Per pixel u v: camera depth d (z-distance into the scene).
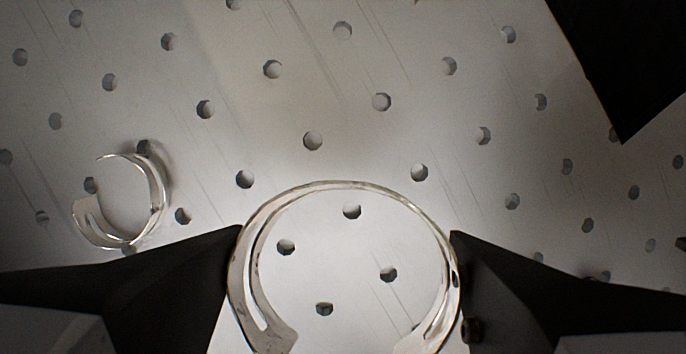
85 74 0.210
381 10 0.217
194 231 0.228
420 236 0.237
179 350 0.064
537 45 0.225
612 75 0.230
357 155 0.228
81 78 0.210
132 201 0.223
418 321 0.245
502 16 0.222
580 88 0.231
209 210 0.227
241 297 0.096
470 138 0.231
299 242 0.233
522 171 0.236
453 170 0.233
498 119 0.230
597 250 0.248
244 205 0.228
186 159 0.222
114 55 0.210
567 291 0.055
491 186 0.236
